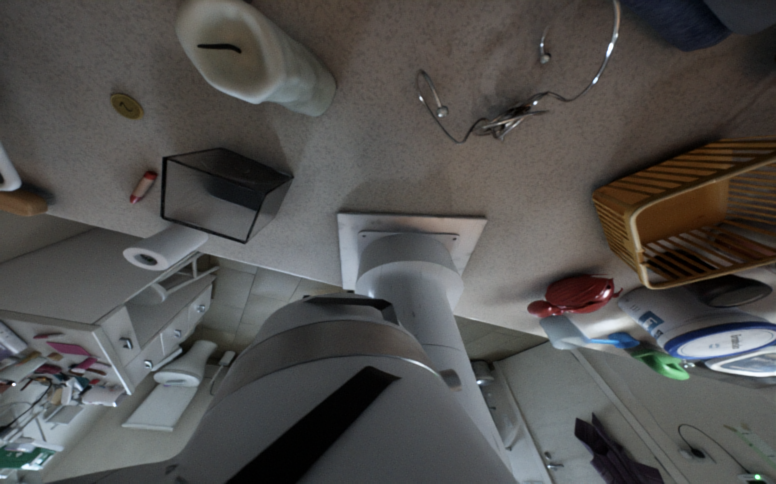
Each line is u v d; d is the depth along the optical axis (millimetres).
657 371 468
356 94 202
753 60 182
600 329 479
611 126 216
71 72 195
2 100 211
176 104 210
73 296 799
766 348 347
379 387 52
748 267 237
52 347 813
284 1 164
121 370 1024
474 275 368
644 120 212
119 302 838
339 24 172
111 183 267
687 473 1301
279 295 1825
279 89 125
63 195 279
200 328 2235
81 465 1799
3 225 758
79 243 969
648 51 179
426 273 247
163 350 1386
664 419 1455
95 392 1106
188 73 194
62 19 173
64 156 246
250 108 211
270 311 1994
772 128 215
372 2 164
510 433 2172
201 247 336
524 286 385
